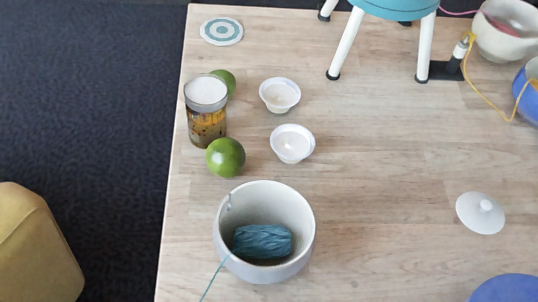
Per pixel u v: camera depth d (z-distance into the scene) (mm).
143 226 1621
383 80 1055
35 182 1688
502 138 982
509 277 700
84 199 1664
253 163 892
